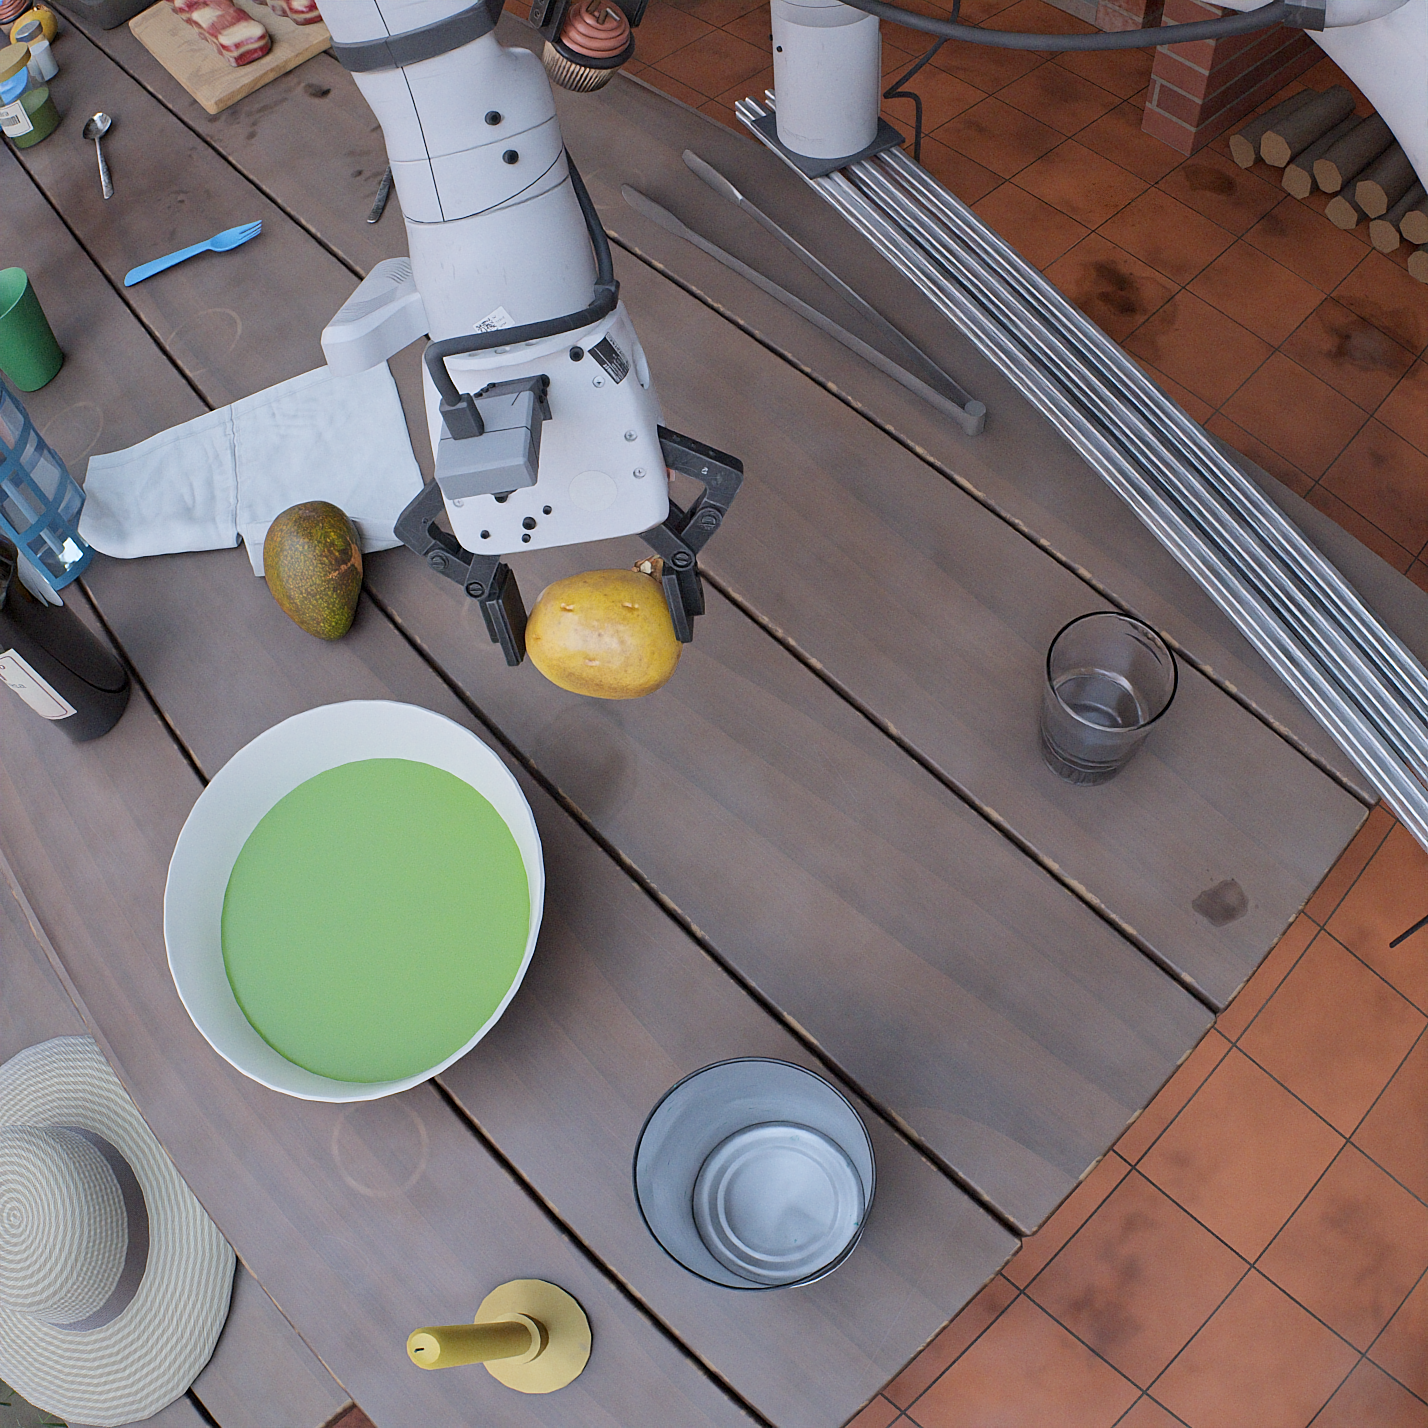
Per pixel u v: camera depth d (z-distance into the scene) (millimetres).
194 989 620
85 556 856
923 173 1032
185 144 1145
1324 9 298
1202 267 2066
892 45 2412
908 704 802
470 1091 678
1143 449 879
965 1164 657
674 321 972
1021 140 2241
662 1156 535
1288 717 792
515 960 667
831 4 892
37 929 718
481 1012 652
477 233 437
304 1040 641
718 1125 618
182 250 1036
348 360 453
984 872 745
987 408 923
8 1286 757
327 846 700
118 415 947
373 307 463
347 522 806
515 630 579
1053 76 2356
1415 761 765
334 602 796
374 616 840
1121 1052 687
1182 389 1921
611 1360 600
